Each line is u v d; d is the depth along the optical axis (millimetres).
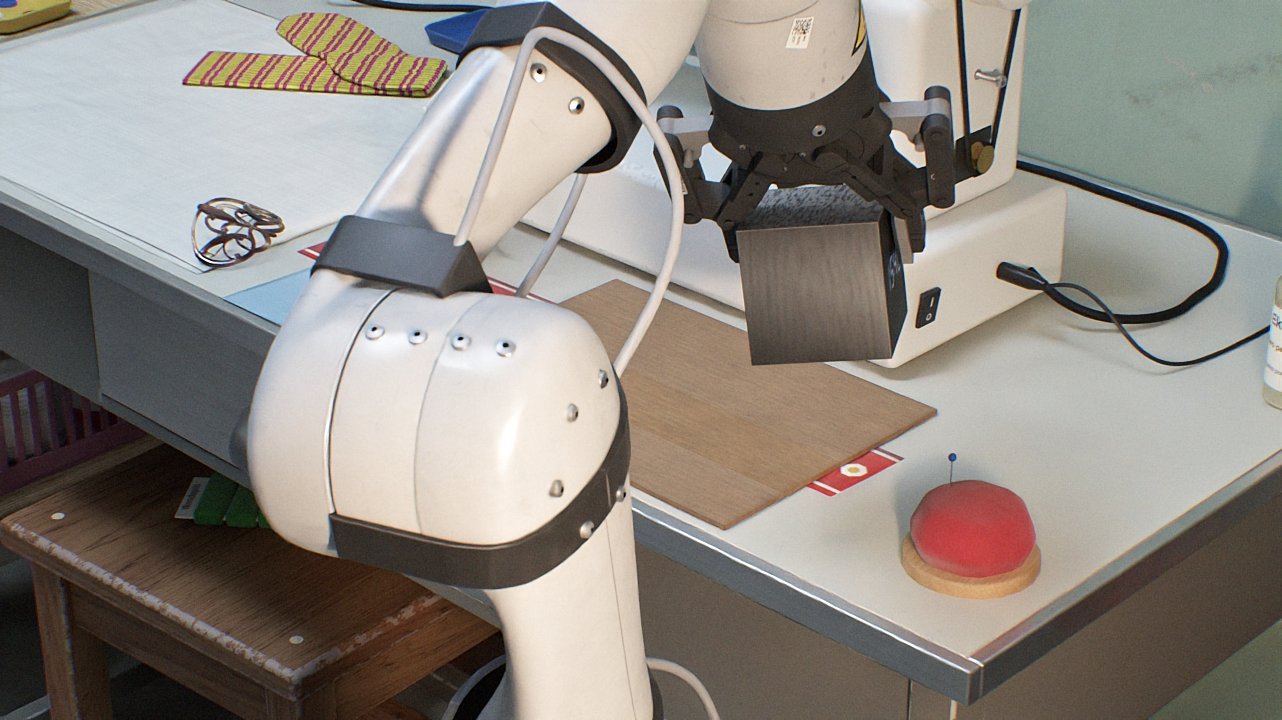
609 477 763
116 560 1773
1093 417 1351
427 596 1730
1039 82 1699
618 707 814
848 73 1044
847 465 1302
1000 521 1181
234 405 1557
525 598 752
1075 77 1676
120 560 1773
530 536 737
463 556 738
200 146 1713
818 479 1288
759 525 1246
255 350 1468
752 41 1013
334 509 753
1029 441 1326
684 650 1316
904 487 1281
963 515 1183
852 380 1384
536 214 1561
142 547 1790
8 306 1734
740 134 1069
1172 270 1528
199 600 1724
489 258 1546
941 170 1108
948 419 1350
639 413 1348
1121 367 1407
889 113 1093
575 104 826
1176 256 1547
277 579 1749
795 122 1051
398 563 751
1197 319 1464
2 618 2534
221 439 1583
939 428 1340
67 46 1903
